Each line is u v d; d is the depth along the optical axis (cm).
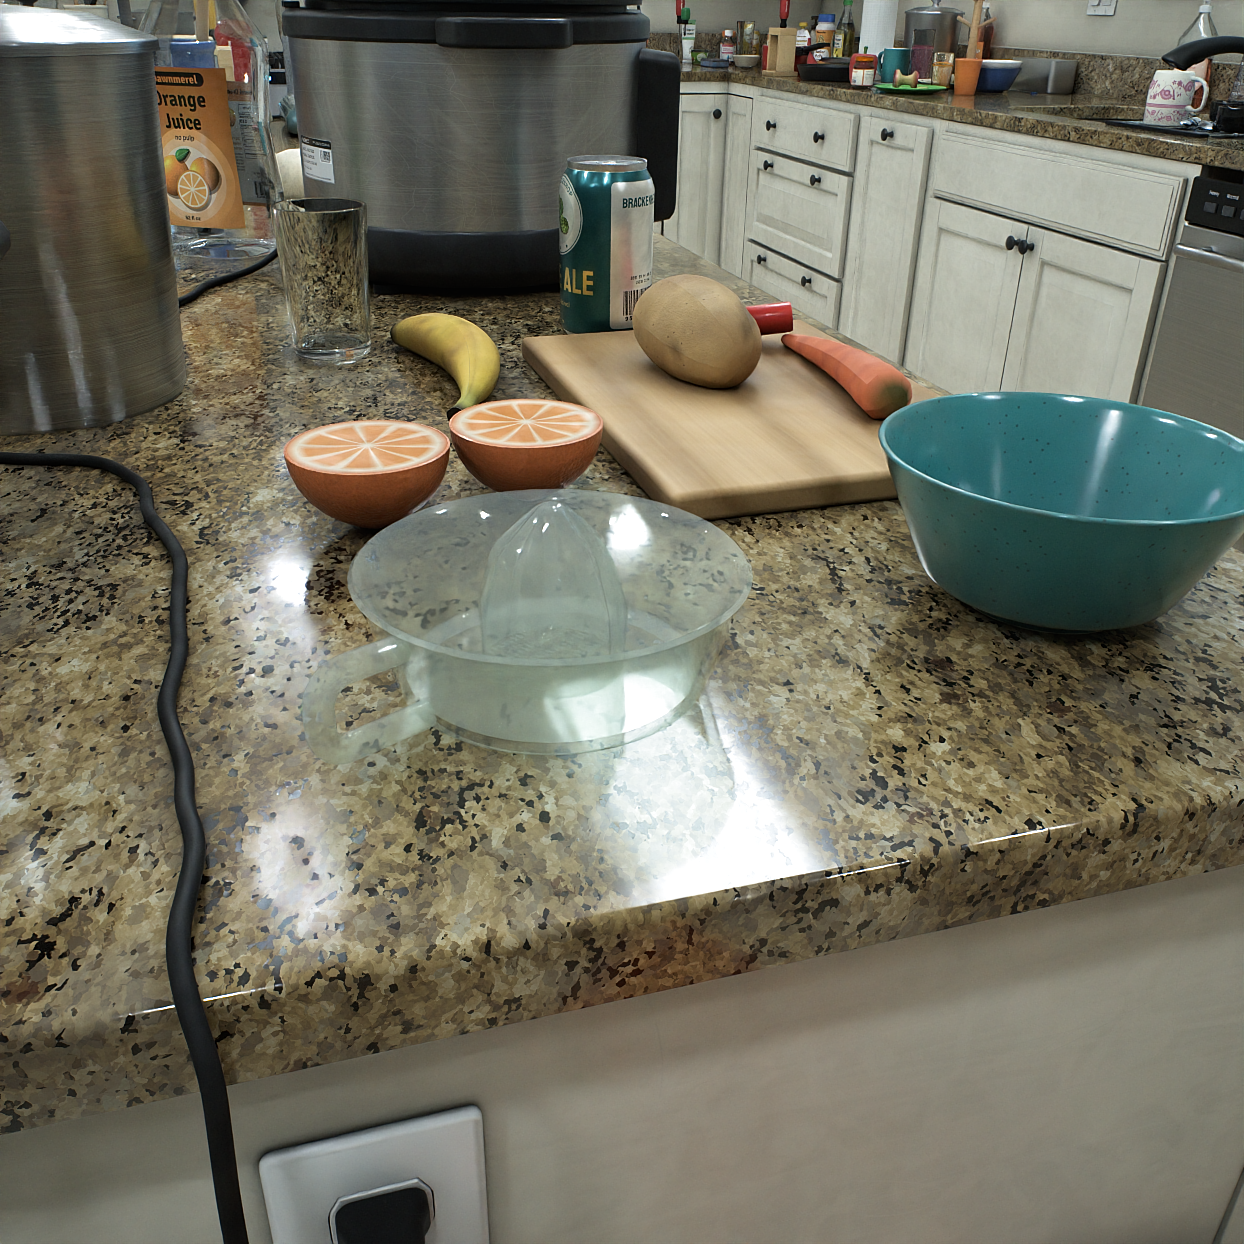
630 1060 39.3
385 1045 31.2
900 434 49.7
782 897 33.0
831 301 353.6
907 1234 49.4
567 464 54.1
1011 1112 47.5
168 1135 34.8
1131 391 235.9
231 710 40.5
